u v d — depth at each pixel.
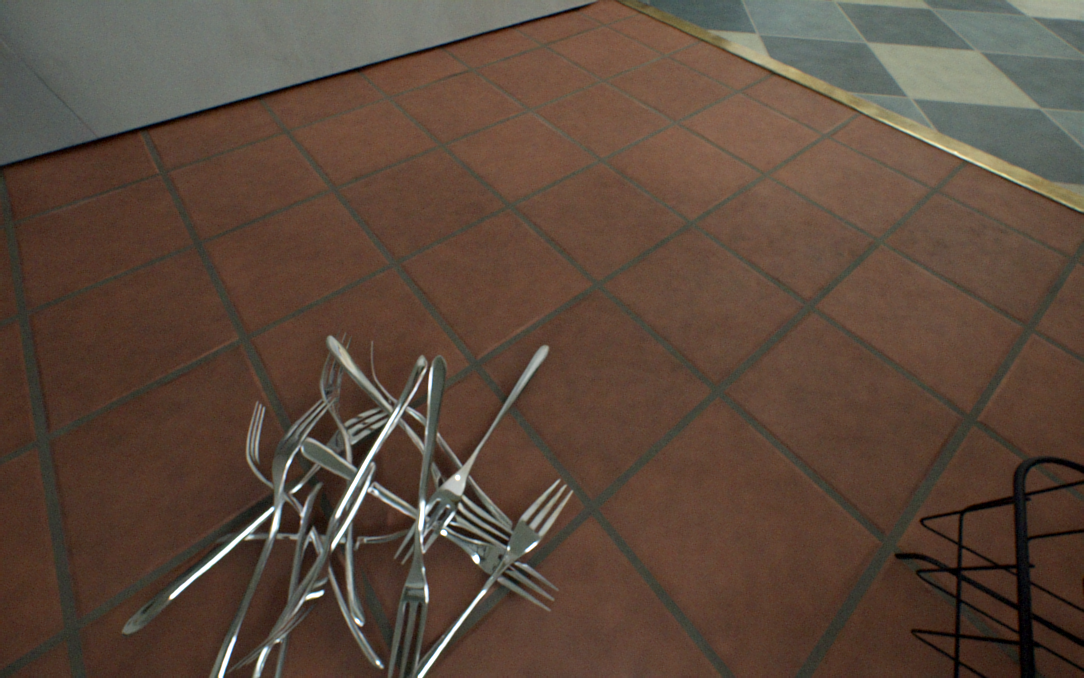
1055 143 0.534
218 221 0.411
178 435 0.291
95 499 0.266
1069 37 0.728
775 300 0.374
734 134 0.525
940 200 0.462
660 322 0.357
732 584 0.250
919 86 0.611
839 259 0.406
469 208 0.432
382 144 0.491
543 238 0.410
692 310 0.365
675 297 0.373
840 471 0.289
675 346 0.344
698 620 0.239
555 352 0.337
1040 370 0.341
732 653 0.231
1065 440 0.307
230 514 0.263
